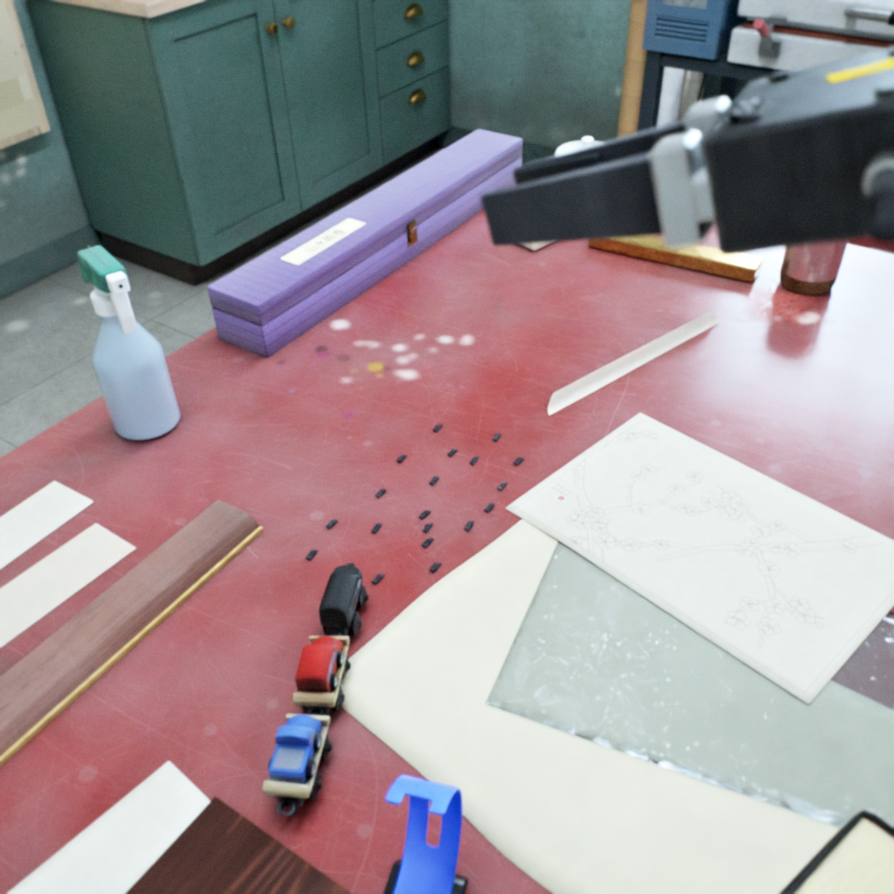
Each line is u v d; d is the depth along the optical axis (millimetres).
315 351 1120
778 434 969
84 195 2937
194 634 777
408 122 3409
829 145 231
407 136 3434
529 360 1093
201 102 2581
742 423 985
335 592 749
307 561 840
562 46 3213
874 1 2006
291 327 1128
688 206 262
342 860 621
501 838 630
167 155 2588
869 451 943
